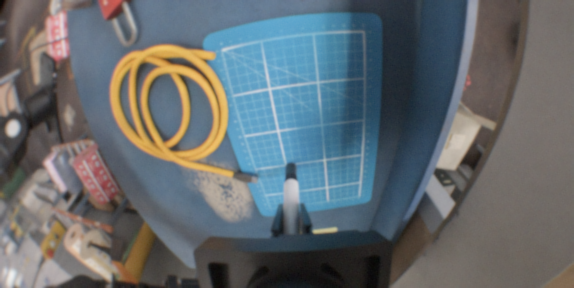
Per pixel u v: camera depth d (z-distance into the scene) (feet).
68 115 2.725
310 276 0.254
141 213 0.922
